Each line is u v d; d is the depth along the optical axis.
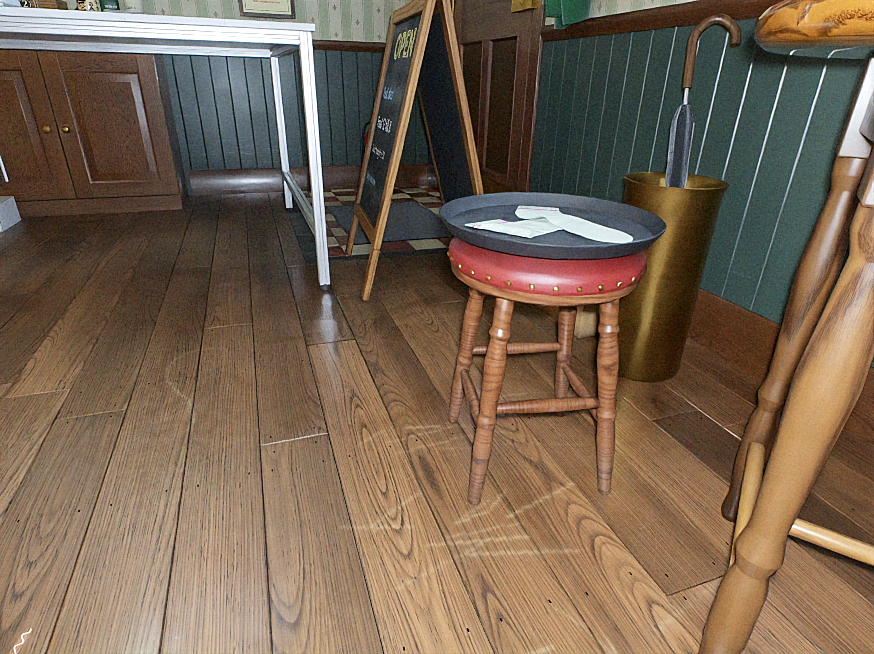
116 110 2.574
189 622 0.705
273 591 0.750
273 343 1.447
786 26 0.404
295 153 3.304
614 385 0.857
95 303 1.672
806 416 0.438
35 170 2.565
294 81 3.135
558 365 1.084
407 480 0.963
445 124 1.783
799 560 0.818
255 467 0.987
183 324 1.545
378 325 1.567
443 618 0.718
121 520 0.863
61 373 1.280
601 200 0.948
